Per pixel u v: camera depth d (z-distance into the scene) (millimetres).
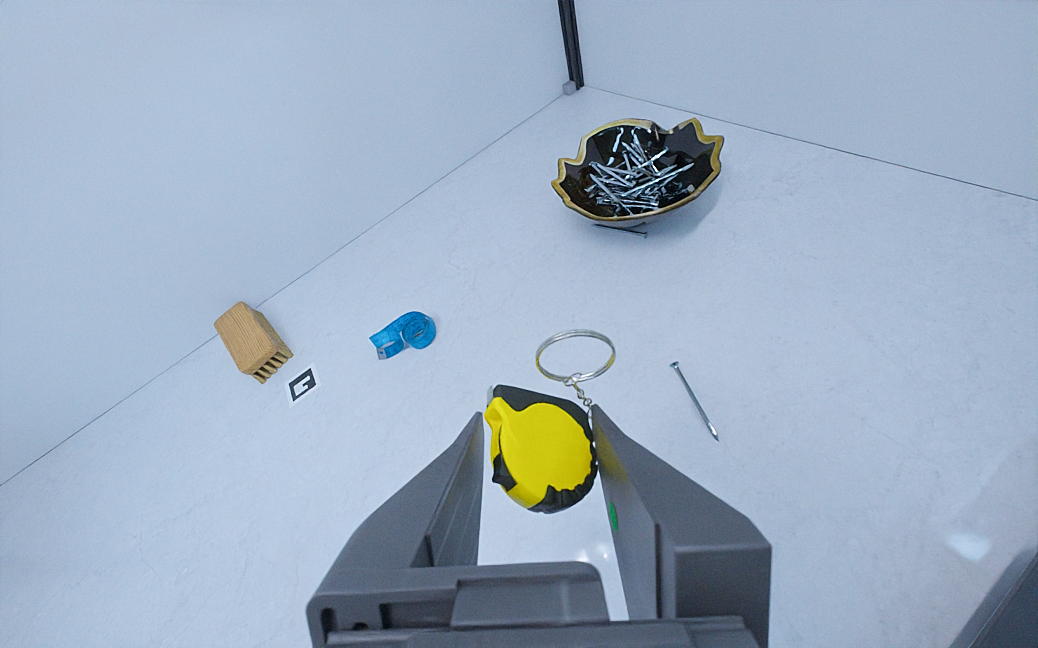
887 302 325
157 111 407
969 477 247
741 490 278
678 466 298
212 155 456
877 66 365
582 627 61
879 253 352
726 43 459
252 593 336
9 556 442
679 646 58
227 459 433
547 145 622
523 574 72
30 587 409
